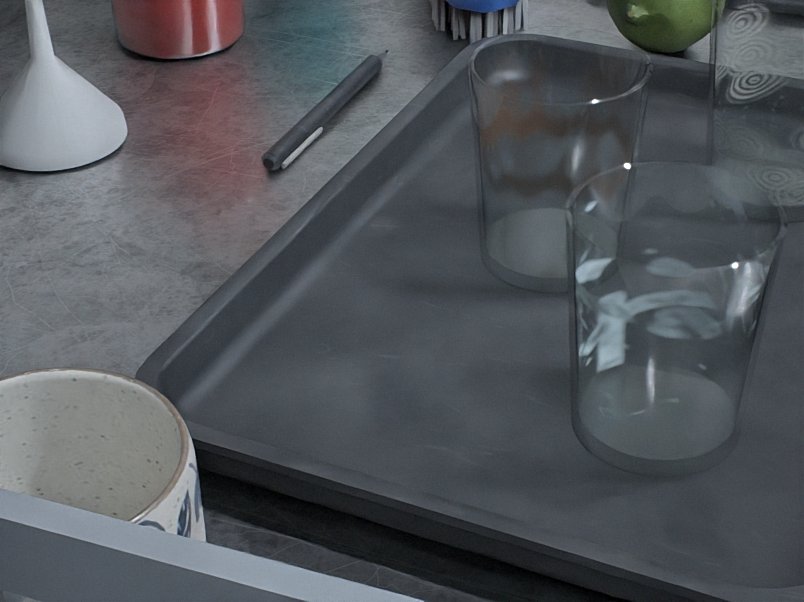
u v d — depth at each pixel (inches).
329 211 26.58
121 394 18.42
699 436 22.31
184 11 32.93
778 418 22.63
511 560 20.13
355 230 27.15
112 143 30.07
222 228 27.76
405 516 20.50
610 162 29.16
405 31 34.79
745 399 23.02
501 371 23.69
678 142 29.77
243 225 27.83
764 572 19.98
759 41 34.02
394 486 20.30
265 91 32.36
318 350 24.23
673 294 25.39
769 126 30.23
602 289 25.55
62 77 29.66
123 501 19.48
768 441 22.19
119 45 34.40
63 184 29.19
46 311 25.62
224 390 23.41
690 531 20.64
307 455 22.09
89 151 29.66
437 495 21.32
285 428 22.61
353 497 20.73
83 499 19.57
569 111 30.94
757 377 23.47
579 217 27.49
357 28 34.97
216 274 26.48
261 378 23.64
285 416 22.85
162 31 33.17
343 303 25.33
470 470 21.76
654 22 32.26
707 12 32.37
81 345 24.79
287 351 24.22
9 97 29.78
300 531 21.05
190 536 17.23
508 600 19.90
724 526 20.72
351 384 23.48
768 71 32.76
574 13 35.47
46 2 36.48
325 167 29.58
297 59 33.65
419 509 19.99
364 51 33.94
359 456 22.05
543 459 21.93
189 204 28.49
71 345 24.80
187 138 30.66
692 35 32.52
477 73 31.52
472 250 26.63
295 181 29.15
